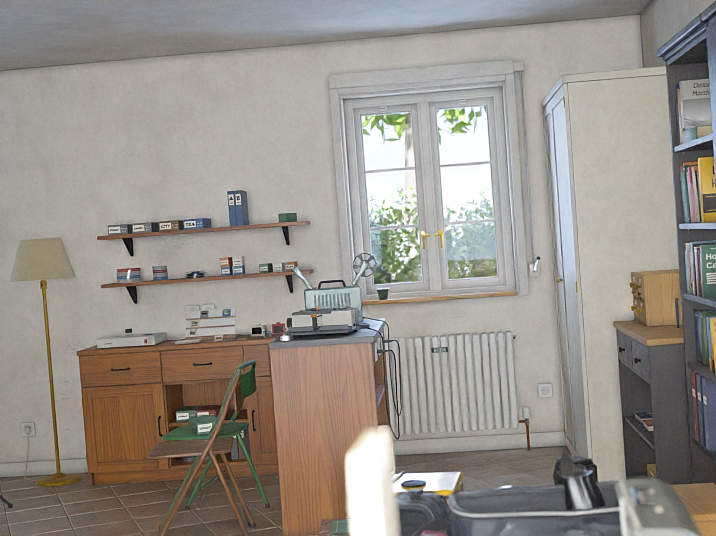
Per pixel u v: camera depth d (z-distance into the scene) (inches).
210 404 279.50
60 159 281.45
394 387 271.83
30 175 282.24
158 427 262.03
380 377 244.32
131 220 280.50
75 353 282.92
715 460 169.94
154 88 278.81
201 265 279.43
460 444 275.17
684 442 187.72
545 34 270.39
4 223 283.25
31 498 257.49
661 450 188.08
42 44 251.20
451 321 274.75
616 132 223.19
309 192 276.52
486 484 238.51
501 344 269.03
